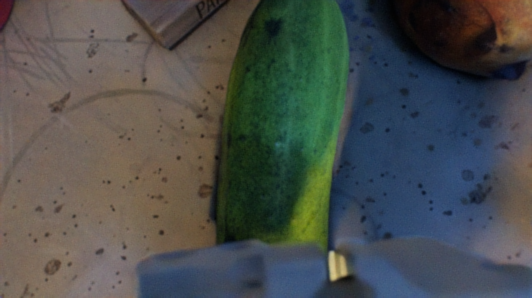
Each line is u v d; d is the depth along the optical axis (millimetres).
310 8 106
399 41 152
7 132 152
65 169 146
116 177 144
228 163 105
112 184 143
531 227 130
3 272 137
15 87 157
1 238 140
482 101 143
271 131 98
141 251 136
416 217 133
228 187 103
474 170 136
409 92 146
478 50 124
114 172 145
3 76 159
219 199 110
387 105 145
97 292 133
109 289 133
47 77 157
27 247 139
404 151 140
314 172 103
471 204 133
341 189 137
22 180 146
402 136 141
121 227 139
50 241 139
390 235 131
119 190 143
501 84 144
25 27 165
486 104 142
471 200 133
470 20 118
